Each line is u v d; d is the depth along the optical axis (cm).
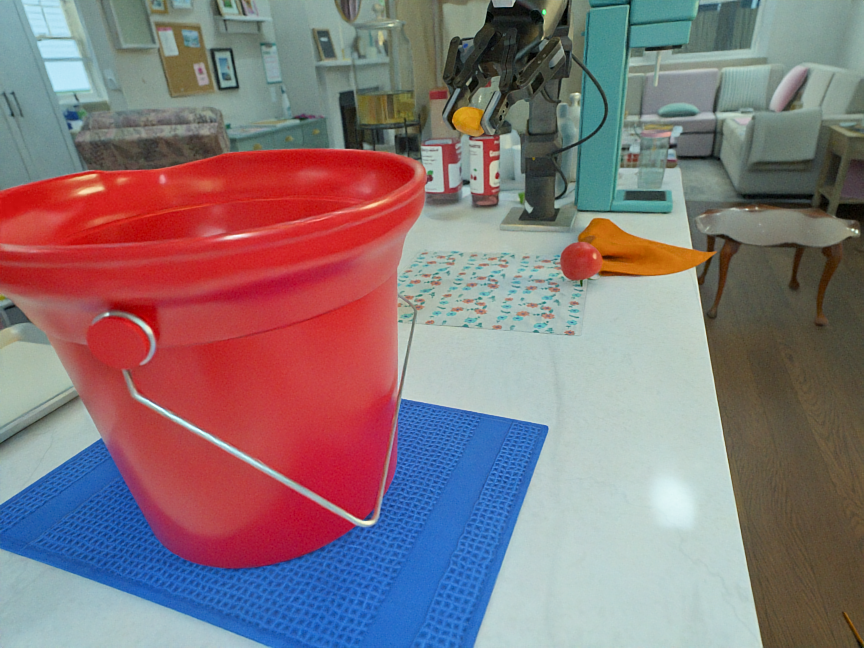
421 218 130.0
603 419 56.3
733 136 512.8
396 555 42.1
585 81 115.3
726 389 220.2
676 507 45.3
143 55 374.3
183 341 30.7
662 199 122.4
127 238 47.5
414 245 111.7
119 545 44.9
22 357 75.2
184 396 33.0
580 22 286.4
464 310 81.7
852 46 589.0
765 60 656.0
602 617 37.1
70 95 592.5
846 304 281.6
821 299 259.5
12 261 26.9
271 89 499.0
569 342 71.3
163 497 38.2
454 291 88.6
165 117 252.0
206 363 32.0
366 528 44.7
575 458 51.2
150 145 245.9
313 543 41.9
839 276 313.2
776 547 152.3
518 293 86.4
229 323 30.6
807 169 437.2
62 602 40.9
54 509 49.1
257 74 480.6
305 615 38.1
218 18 427.6
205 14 421.2
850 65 586.9
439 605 38.2
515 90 55.8
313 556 42.5
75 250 26.0
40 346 77.9
